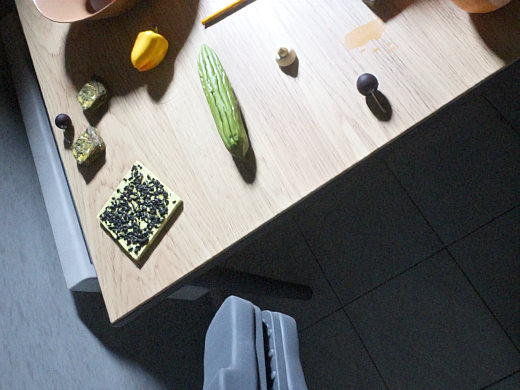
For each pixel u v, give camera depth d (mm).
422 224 1174
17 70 1046
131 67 715
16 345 677
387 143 509
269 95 592
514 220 1089
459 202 1151
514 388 1001
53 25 832
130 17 748
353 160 519
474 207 1133
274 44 610
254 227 549
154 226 603
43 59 817
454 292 1101
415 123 501
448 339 1080
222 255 563
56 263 850
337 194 1293
